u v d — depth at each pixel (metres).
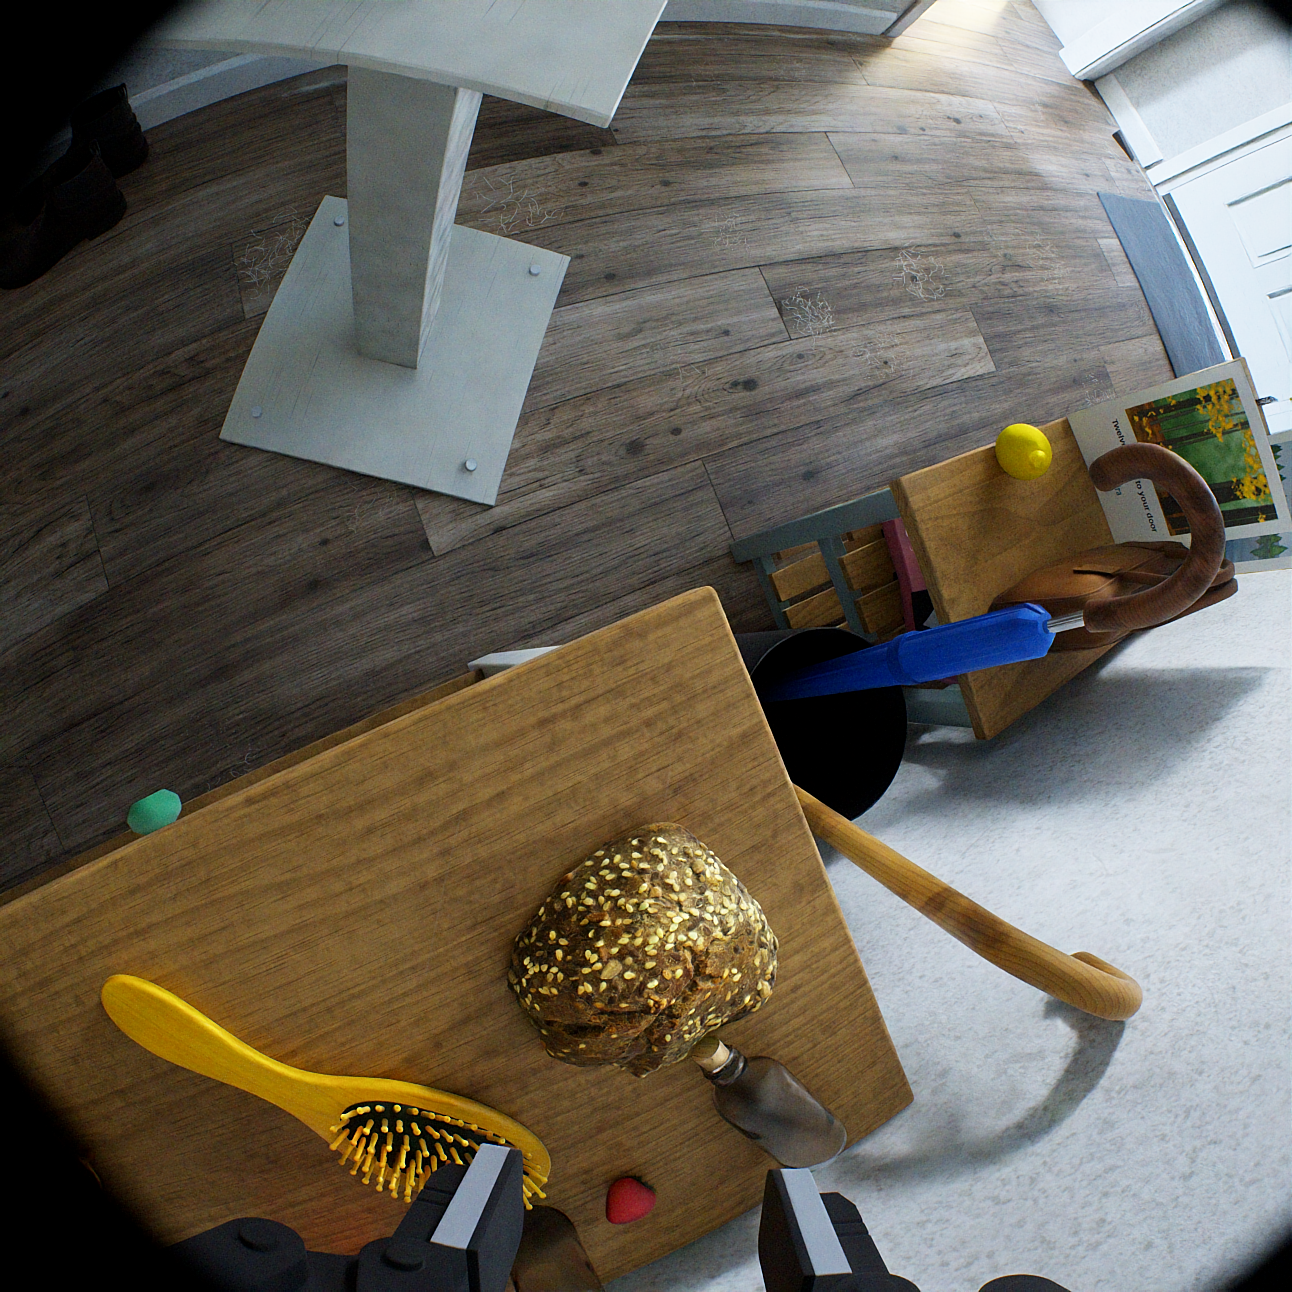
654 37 1.195
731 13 1.239
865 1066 0.351
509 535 1.071
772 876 0.332
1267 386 1.958
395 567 1.001
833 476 1.302
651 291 1.175
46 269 0.719
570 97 0.323
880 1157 0.334
